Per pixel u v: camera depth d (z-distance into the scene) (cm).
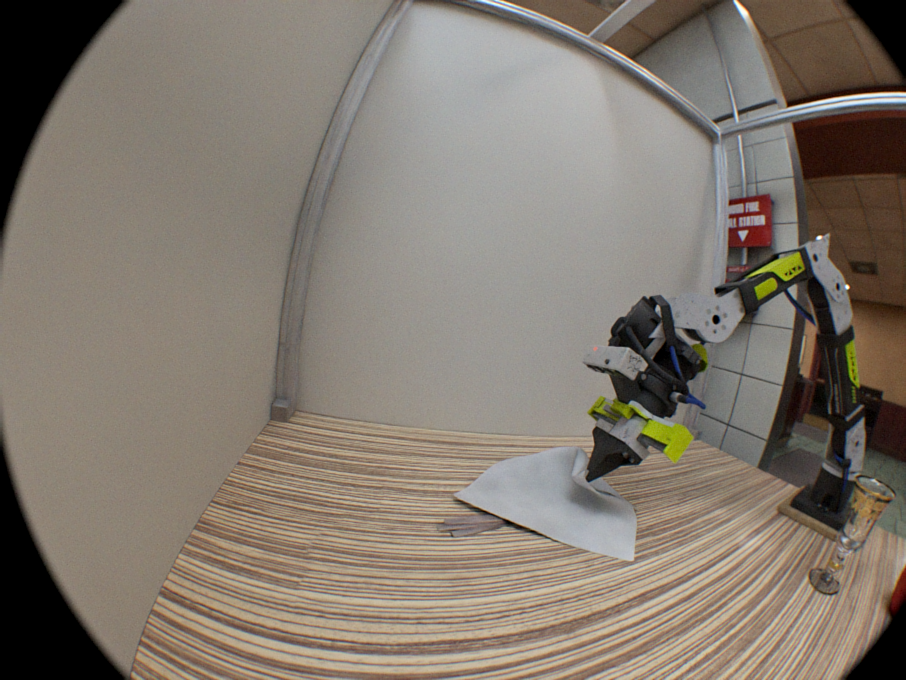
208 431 21.5
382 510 29.8
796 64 57.4
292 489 28.1
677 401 31.9
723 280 69.8
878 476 140.5
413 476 38.4
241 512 21.2
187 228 14.8
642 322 34.9
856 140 56.8
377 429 50.1
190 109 9.7
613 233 60.7
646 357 33.0
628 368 30.7
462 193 51.3
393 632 15.0
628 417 33.8
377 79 43.2
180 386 16.8
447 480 39.3
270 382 41.0
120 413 9.1
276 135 24.2
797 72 62.2
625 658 13.4
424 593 19.8
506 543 28.3
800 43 41.4
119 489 7.7
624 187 60.2
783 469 211.5
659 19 86.6
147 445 11.7
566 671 12.9
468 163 50.7
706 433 83.5
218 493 22.0
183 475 16.1
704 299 32.1
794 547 21.9
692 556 25.7
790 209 57.8
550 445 57.7
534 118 52.6
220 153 15.7
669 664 11.7
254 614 11.7
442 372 54.8
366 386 51.4
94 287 6.5
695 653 12.0
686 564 24.4
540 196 55.2
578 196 57.4
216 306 22.0
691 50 83.0
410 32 42.5
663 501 39.2
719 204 69.0
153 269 11.9
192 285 17.3
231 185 19.3
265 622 11.5
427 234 50.8
